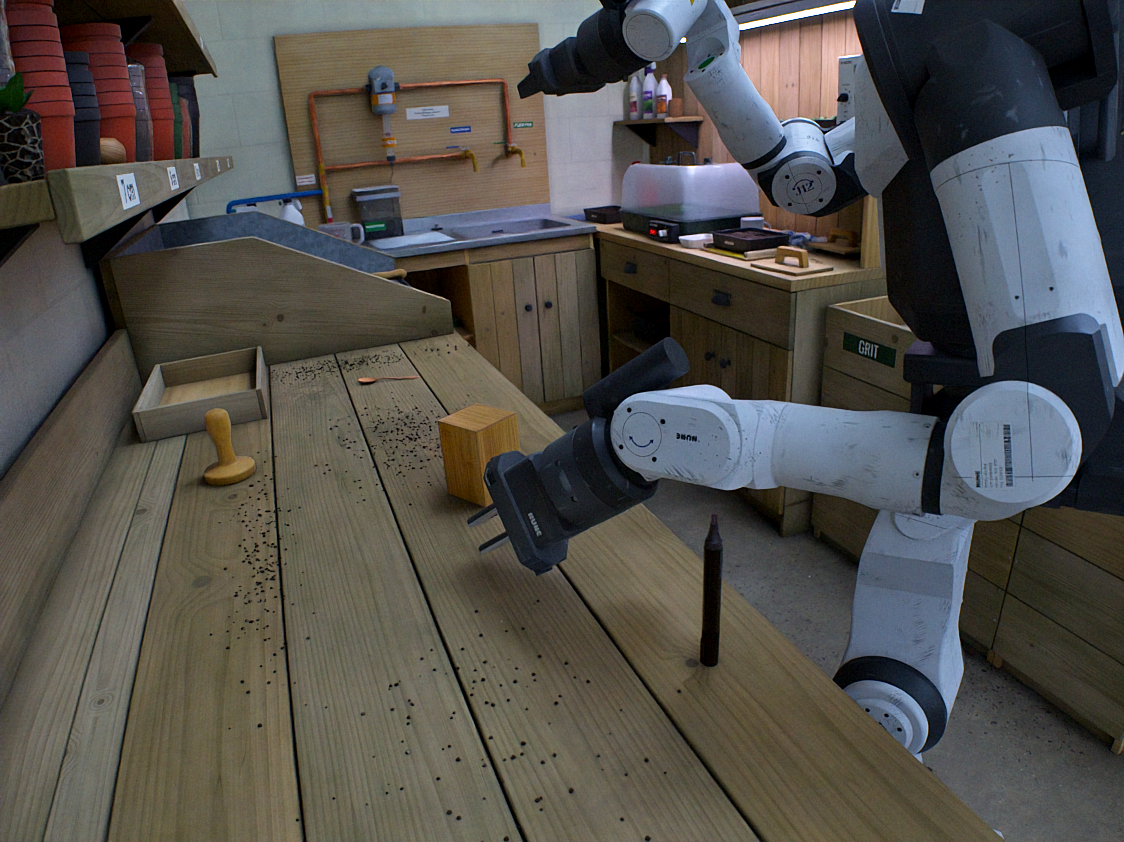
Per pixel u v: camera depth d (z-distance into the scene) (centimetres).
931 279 62.7
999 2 40.2
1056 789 138.8
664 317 324.0
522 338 326.3
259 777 51.9
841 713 54.2
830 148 86.9
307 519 88.7
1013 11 40.0
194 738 55.7
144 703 59.6
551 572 75.0
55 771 52.4
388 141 317.1
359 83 315.0
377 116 322.8
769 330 219.0
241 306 146.1
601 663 61.8
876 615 83.7
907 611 81.1
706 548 56.3
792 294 206.1
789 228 286.5
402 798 49.8
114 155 92.2
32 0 63.7
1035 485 40.7
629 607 68.7
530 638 65.5
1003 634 168.2
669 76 343.5
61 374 106.8
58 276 113.3
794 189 87.2
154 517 91.5
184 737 55.8
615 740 53.7
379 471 100.3
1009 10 40.1
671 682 59.0
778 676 58.6
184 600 73.8
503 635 66.1
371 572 77.0
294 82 305.1
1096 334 39.0
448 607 70.5
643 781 50.0
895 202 62.8
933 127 44.6
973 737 154.6
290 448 109.8
